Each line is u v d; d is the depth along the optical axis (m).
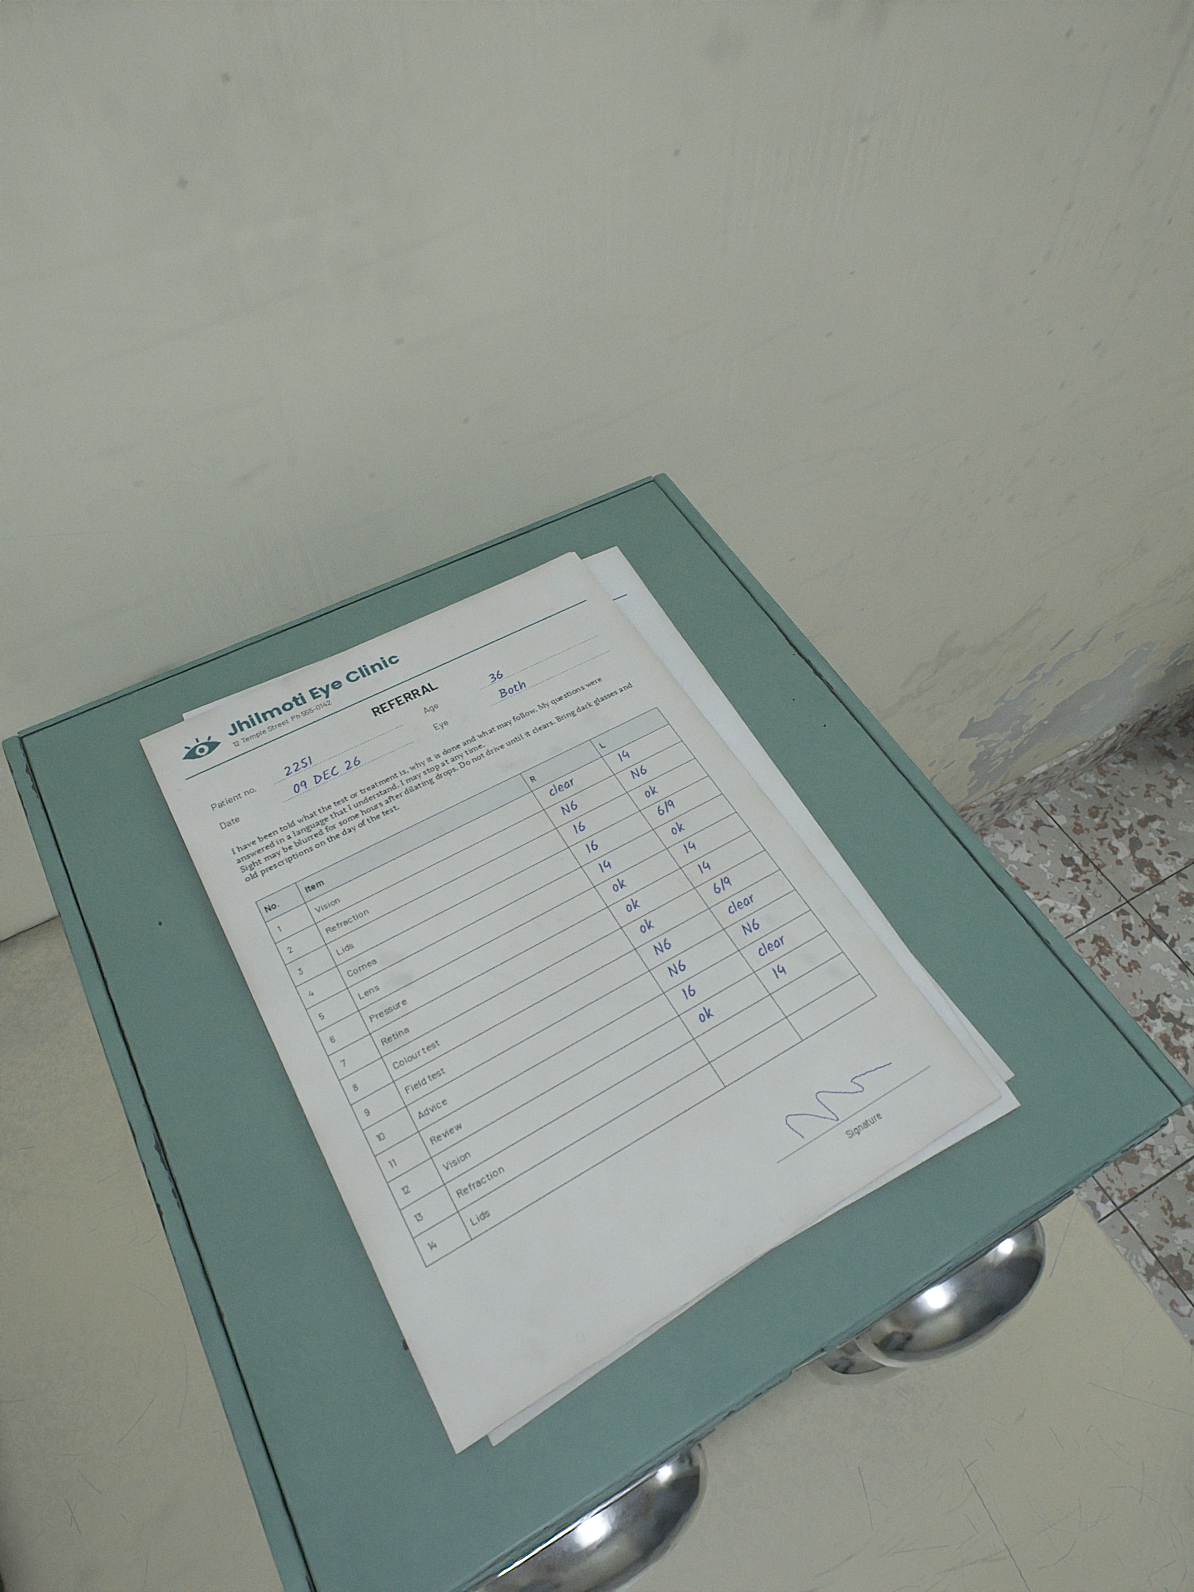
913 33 0.525
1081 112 0.620
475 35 0.426
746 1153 0.370
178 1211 0.366
